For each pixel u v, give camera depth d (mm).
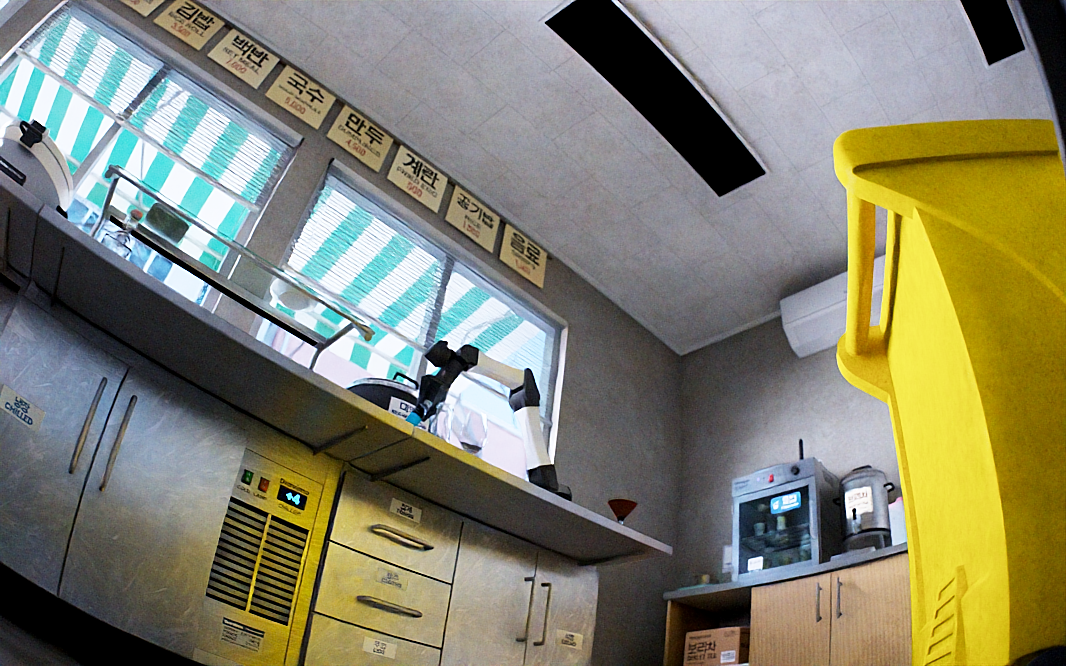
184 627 1145
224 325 1214
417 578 1700
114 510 1128
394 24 2551
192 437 1345
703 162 2998
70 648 1089
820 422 3299
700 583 2831
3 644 559
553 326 3539
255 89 2503
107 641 1356
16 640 682
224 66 2378
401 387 1999
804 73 2480
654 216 3388
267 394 1407
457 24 2537
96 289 1128
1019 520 637
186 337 1241
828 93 2537
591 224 3502
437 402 1832
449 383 1882
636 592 3201
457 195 3236
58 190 1320
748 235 3398
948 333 972
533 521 1885
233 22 2487
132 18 2048
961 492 924
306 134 2652
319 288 2477
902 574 2059
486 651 1763
